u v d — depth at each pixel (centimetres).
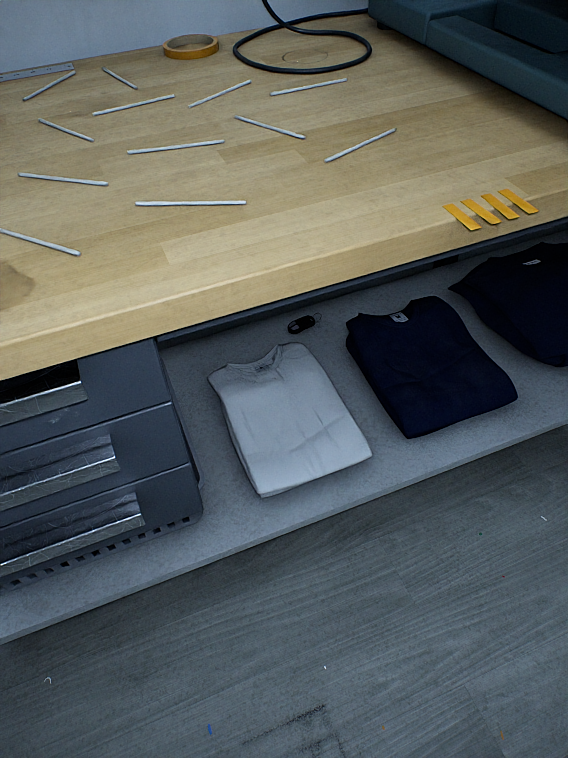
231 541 98.4
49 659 105.5
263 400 113.3
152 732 96.5
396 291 143.9
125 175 65.2
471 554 115.6
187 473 71.2
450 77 81.2
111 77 88.1
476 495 125.0
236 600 111.4
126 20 95.9
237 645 105.6
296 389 115.4
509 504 123.0
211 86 83.4
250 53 92.8
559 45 78.3
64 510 67.0
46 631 109.0
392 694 98.7
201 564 97.1
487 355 120.6
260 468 103.1
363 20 102.4
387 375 117.5
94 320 47.7
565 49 77.6
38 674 103.7
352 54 90.0
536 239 156.7
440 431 112.6
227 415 111.4
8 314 48.5
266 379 117.4
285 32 99.7
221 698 99.5
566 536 117.3
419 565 114.5
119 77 86.9
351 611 108.9
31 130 75.4
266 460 104.2
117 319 48.5
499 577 112.0
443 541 117.9
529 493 124.7
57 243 55.9
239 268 51.5
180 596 112.5
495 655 102.2
